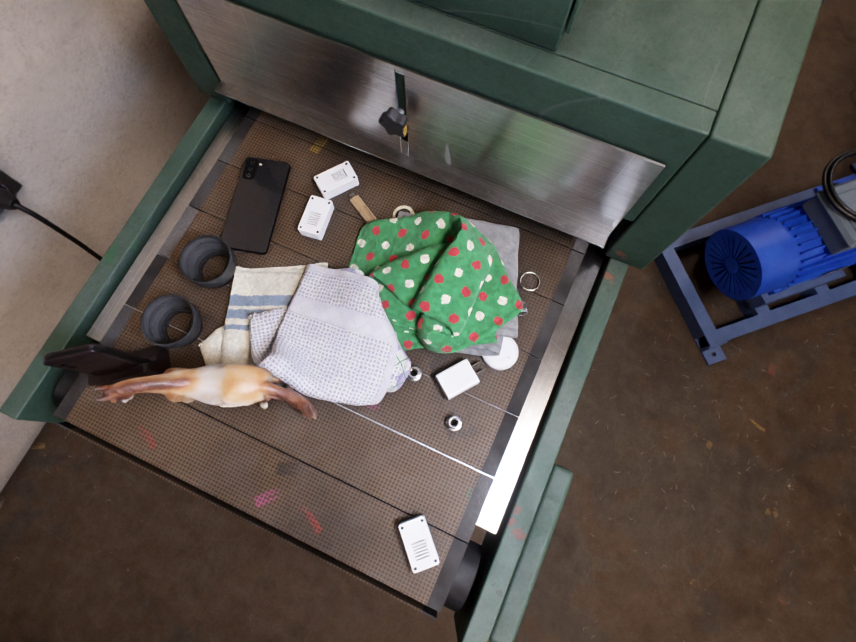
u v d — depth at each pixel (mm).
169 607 1360
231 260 716
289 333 689
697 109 476
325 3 527
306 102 708
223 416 702
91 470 1457
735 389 1499
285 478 679
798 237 1269
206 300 747
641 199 593
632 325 1554
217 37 659
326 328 692
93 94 1200
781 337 1539
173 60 1381
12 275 1198
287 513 667
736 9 507
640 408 1487
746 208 1655
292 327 695
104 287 744
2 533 1414
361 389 670
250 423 699
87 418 703
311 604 1358
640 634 1332
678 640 1327
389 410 702
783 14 504
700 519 1405
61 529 1415
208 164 815
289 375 640
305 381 651
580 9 509
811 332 1543
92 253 1239
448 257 655
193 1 612
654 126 487
